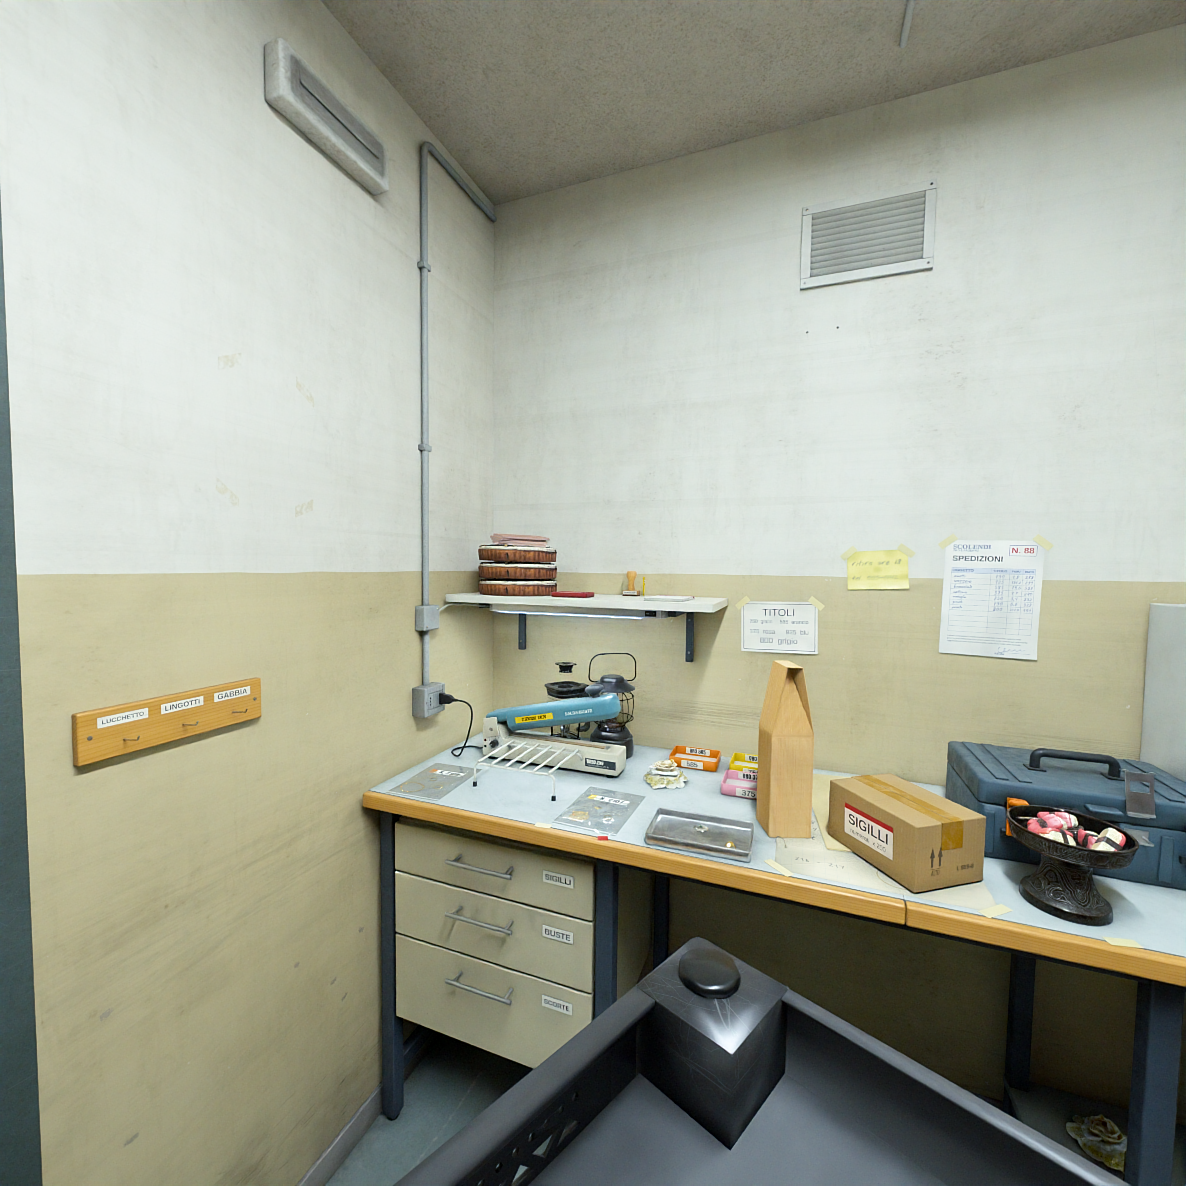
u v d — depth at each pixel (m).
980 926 0.889
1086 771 1.133
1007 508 1.380
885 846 1.016
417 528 1.548
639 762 1.594
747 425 1.600
